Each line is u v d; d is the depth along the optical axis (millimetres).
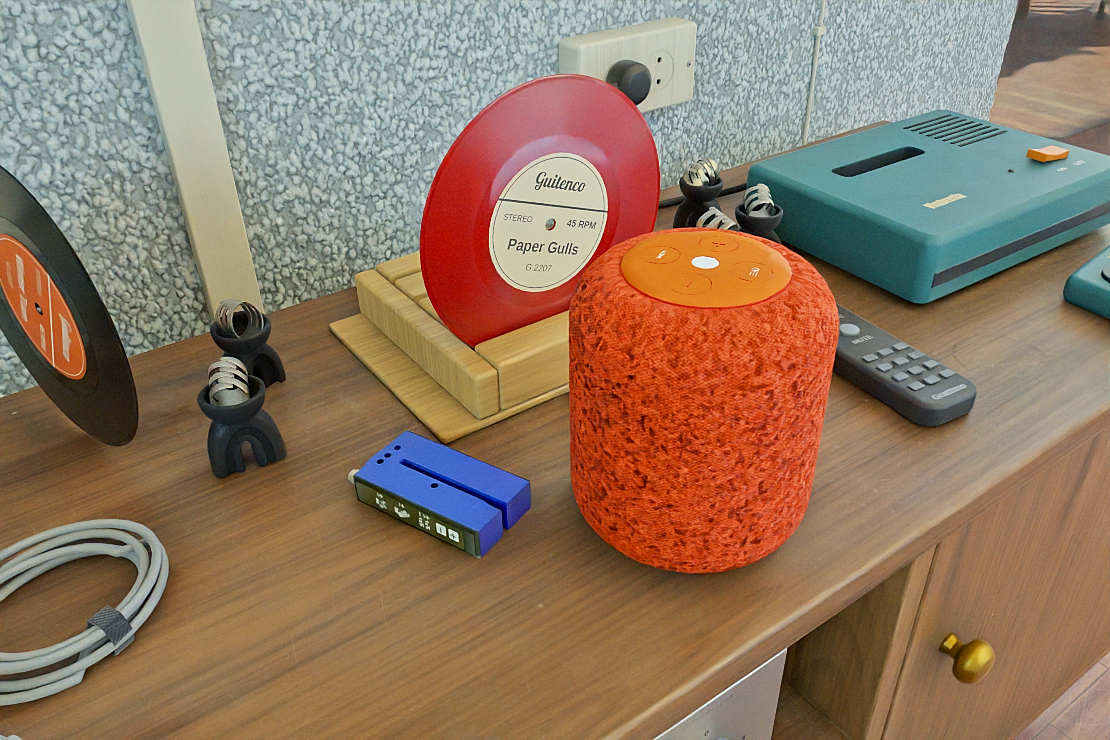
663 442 377
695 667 388
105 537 451
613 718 368
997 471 491
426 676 387
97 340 457
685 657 393
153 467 511
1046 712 991
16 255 474
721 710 483
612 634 404
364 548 453
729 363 355
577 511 472
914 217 636
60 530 449
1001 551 566
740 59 897
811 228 693
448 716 371
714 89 895
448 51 710
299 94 657
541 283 551
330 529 465
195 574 441
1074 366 575
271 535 463
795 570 434
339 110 680
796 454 394
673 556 410
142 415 554
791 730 592
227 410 474
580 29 772
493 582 432
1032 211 656
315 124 674
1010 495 530
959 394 523
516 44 744
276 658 397
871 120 1066
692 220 744
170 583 436
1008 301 646
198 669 393
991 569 570
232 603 425
